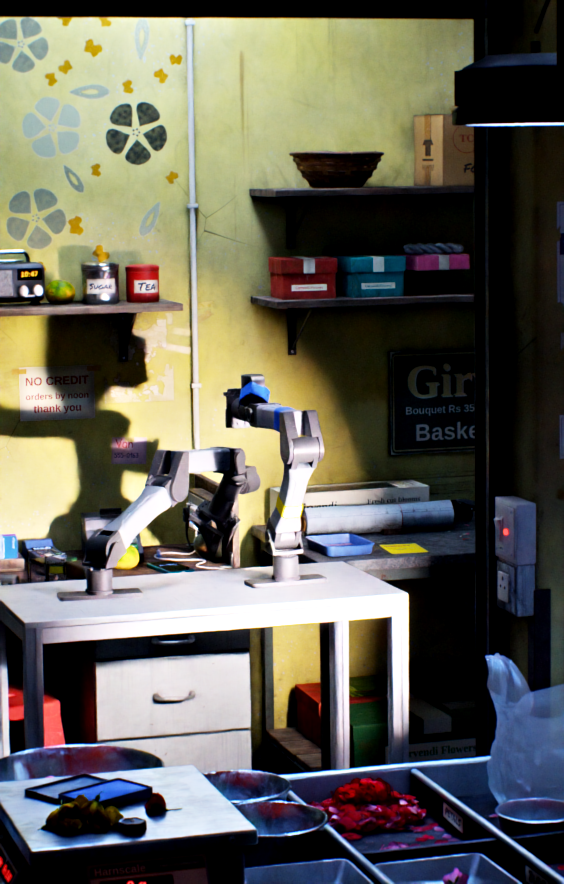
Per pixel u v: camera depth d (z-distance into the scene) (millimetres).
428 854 3349
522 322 4219
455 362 6684
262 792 3627
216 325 6482
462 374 6694
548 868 3218
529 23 4126
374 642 6722
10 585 5690
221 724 6007
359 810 3610
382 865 3310
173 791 3155
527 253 4184
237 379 6517
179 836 2946
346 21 6492
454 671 6805
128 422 6440
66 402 6382
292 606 5434
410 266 6445
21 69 6246
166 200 6401
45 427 6375
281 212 6499
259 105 6447
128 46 6324
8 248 6291
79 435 6405
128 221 6377
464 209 6654
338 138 6523
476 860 3347
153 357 6440
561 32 3359
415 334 6653
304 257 6400
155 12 4050
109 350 6402
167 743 5970
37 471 6382
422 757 6196
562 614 4243
